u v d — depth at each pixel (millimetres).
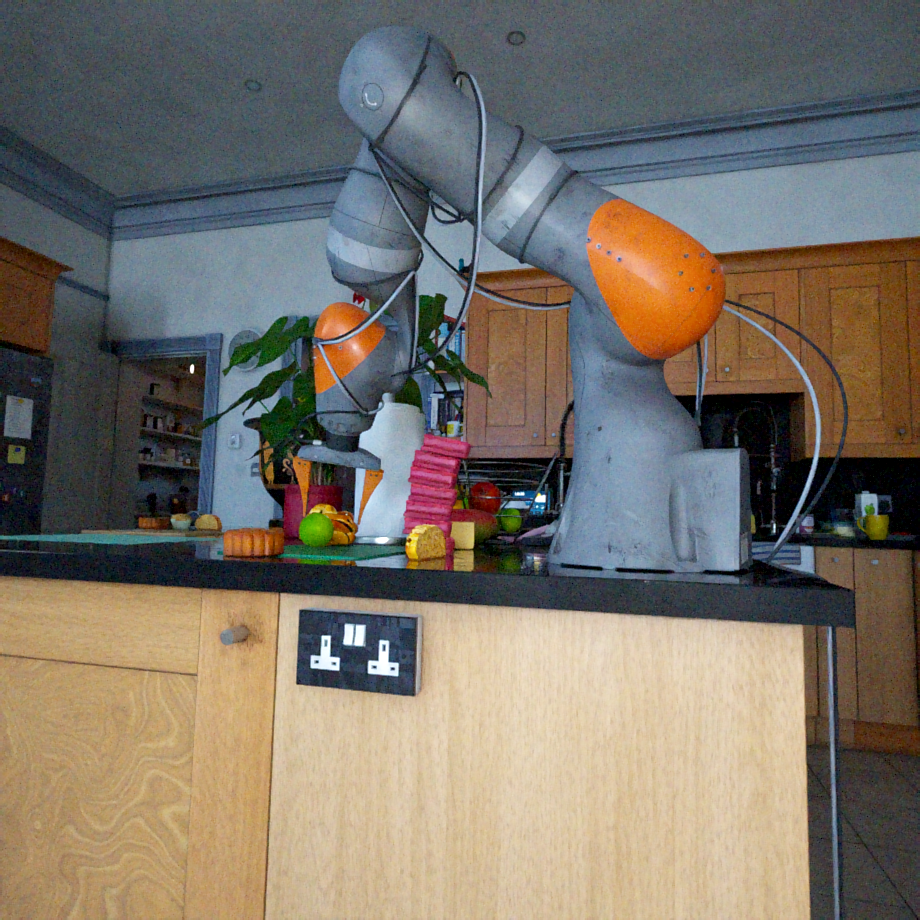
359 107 740
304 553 885
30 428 3398
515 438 3532
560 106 3466
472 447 3593
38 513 3444
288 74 3264
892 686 2696
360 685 722
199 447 7212
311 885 741
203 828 784
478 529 1280
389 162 870
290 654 774
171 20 2921
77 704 859
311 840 746
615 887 654
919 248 3076
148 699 830
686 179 3749
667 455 792
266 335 1501
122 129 3771
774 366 3213
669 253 768
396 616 719
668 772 651
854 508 3345
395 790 724
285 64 3191
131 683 839
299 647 746
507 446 3540
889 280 3110
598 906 657
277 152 3974
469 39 2995
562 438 2052
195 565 780
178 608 822
